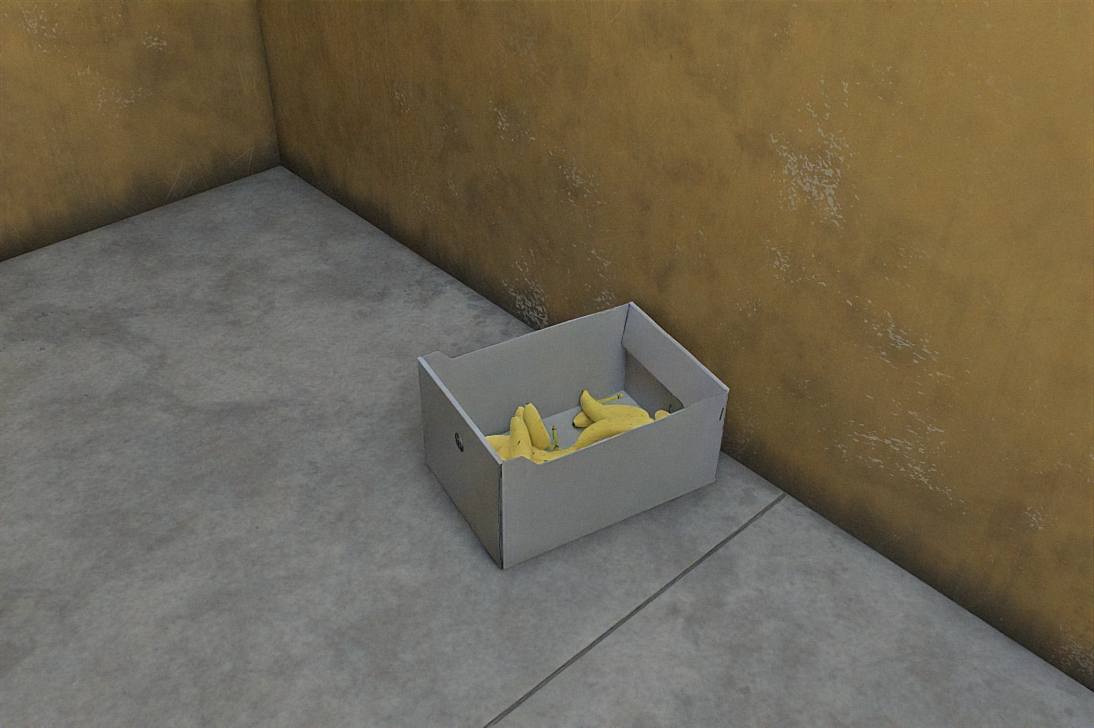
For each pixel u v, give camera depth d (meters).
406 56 2.269
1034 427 1.491
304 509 1.877
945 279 1.500
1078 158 1.290
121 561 1.773
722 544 1.832
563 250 2.137
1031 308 1.419
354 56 2.424
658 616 1.700
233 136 2.794
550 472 1.683
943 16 1.343
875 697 1.585
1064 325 1.393
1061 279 1.370
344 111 2.560
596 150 1.939
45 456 1.975
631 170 1.891
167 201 2.748
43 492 1.900
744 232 1.749
